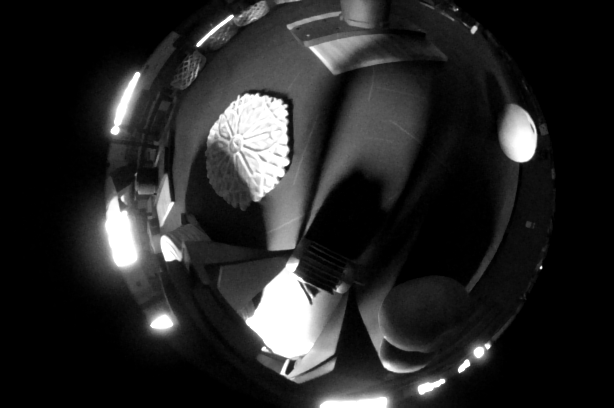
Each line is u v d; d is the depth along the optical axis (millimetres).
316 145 103
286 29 103
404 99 94
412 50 79
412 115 94
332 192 103
